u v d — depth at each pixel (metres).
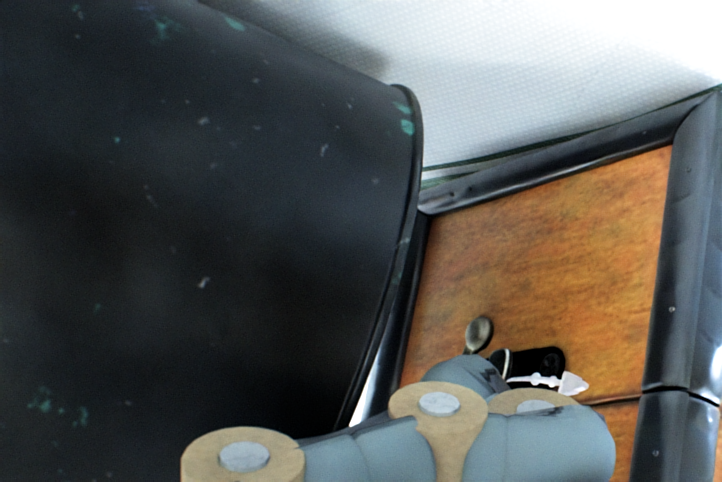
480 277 0.270
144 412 0.190
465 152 0.285
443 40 0.245
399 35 0.246
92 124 0.187
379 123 0.218
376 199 0.207
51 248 0.182
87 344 0.185
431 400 0.182
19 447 0.188
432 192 0.288
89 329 0.185
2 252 0.180
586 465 0.182
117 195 0.187
